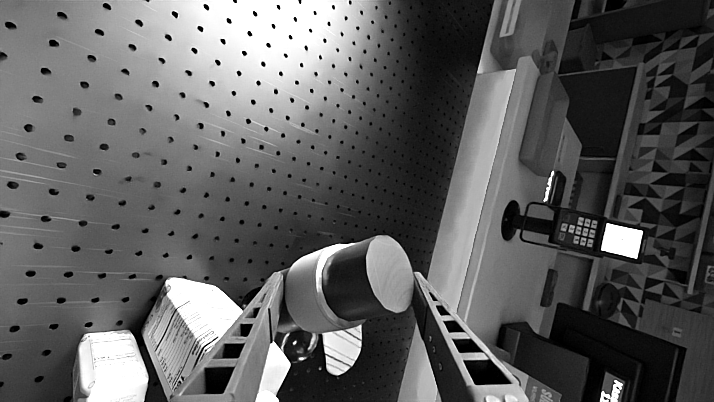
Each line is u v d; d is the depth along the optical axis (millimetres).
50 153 276
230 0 357
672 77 2087
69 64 276
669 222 1949
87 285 307
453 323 138
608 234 672
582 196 2284
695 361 1745
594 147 1988
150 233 337
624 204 2119
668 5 1961
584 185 2290
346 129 499
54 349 297
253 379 119
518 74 780
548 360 829
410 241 660
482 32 733
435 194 699
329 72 461
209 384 110
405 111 589
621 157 1908
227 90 369
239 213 400
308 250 483
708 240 1654
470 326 763
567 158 1113
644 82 2047
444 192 723
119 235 318
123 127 308
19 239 271
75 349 308
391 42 538
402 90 575
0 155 256
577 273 2207
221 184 380
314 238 487
